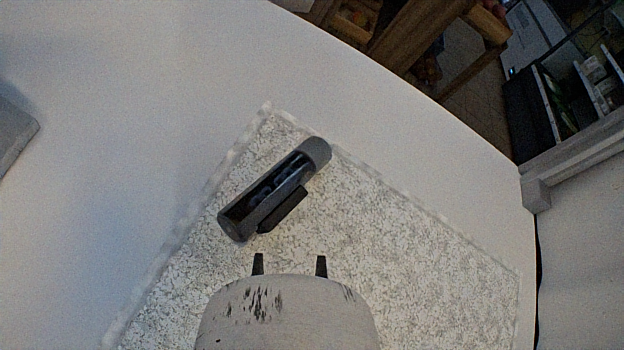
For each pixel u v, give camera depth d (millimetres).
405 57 1410
